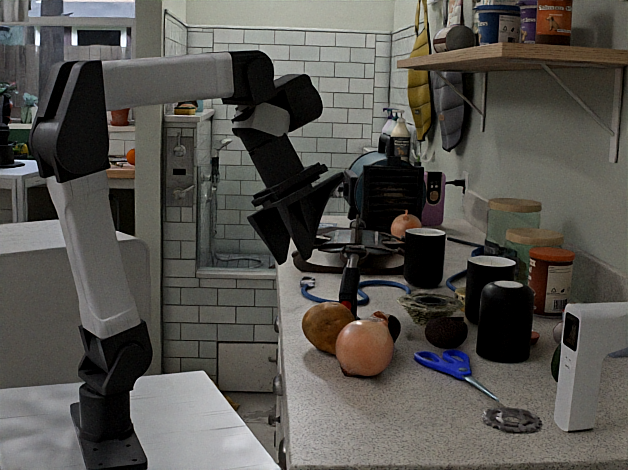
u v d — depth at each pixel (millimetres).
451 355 1153
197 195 3211
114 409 937
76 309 1975
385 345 1037
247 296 3240
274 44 3901
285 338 1215
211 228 3174
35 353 1916
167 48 3117
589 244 1496
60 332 1954
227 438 986
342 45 3911
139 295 2091
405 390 1017
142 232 3125
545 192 1747
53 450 927
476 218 2250
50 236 2046
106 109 877
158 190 3100
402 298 1326
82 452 916
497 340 1123
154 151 3074
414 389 1021
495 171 2140
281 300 1430
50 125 863
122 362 925
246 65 982
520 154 1928
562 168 1646
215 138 3957
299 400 975
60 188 868
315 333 1137
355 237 1708
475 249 1840
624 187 1348
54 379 1960
